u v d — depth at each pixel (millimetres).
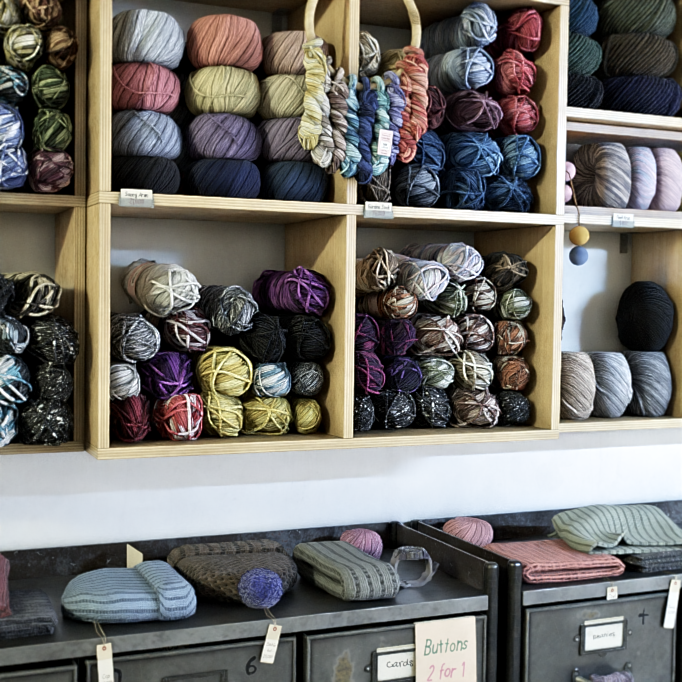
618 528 2171
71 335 1732
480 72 2004
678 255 2339
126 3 2006
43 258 1967
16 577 1961
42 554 1978
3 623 1607
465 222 2023
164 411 1820
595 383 2287
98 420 1720
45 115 1718
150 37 1752
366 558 1916
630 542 2108
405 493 2280
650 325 2314
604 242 2453
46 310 1715
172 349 1919
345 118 1834
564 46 2034
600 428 2226
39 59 1823
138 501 2056
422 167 1967
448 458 2317
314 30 2004
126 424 1762
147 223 2040
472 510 2346
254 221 2080
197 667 1697
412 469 2284
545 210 2074
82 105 1787
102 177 1706
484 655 1895
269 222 2102
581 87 2179
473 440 1992
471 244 2317
